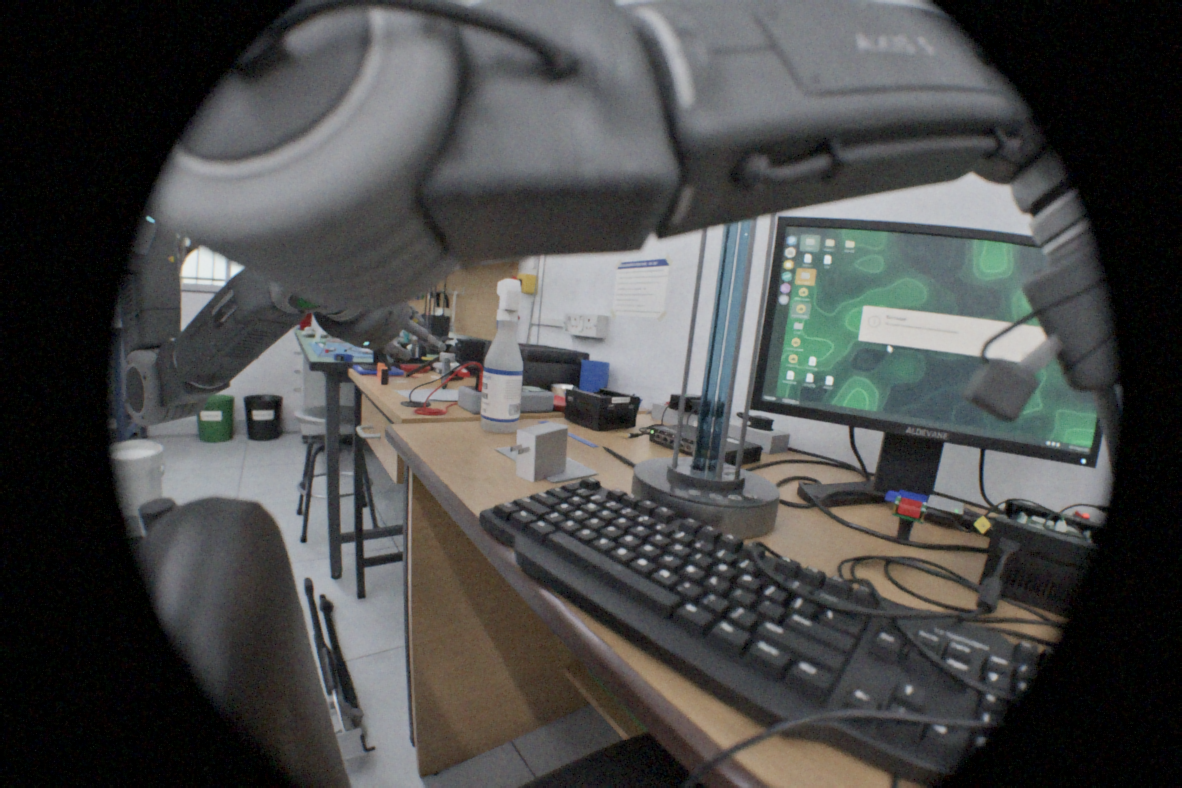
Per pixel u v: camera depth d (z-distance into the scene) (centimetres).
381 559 137.6
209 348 41.1
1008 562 32.8
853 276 52.4
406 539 79.2
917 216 65.9
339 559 142.5
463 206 11.7
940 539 45.3
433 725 78.7
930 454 54.4
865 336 52.5
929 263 48.7
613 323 126.5
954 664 20.9
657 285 112.4
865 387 53.0
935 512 42.8
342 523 182.7
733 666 22.1
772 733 17.8
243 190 8.9
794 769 17.4
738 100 12.0
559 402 106.2
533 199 11.8
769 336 56.9
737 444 70.1
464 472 51.5
